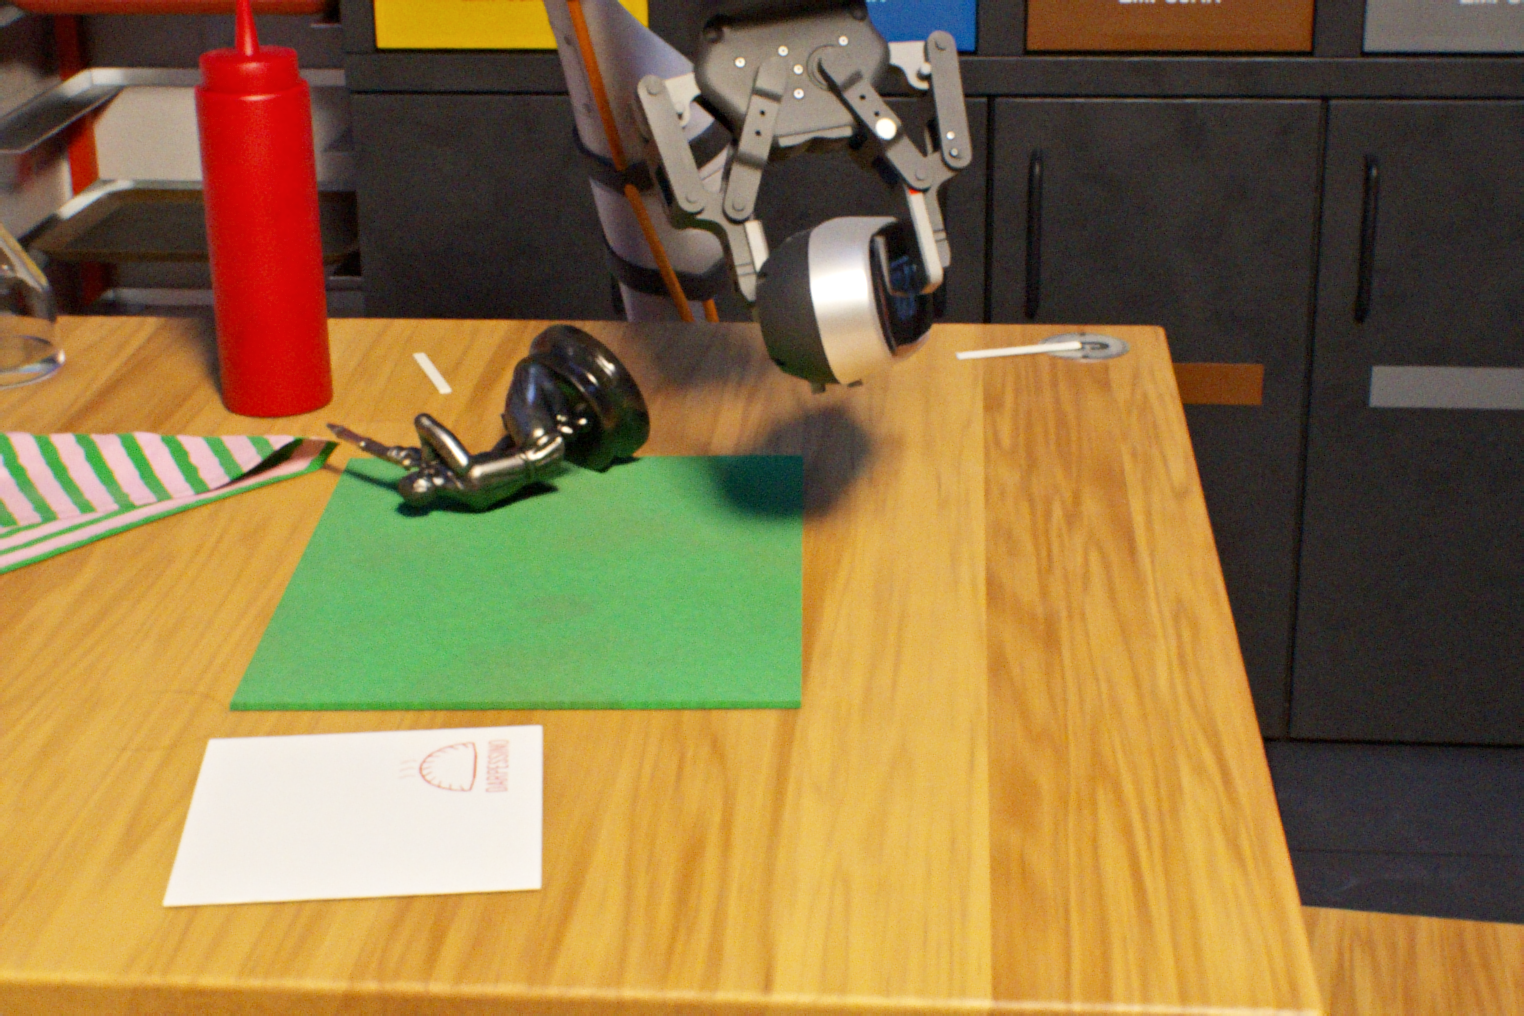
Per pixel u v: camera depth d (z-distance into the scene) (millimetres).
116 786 918
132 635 1043
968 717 960
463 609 1053
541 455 1146
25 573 1107
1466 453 2471
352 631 1034
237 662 1017
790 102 1065
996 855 861
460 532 1134
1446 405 2456
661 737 948
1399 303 2428
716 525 1137
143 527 1156
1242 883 841
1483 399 2451
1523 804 2477
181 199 2968
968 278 2460
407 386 1339
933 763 925
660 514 1151
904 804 896
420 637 1028
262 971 799
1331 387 2462
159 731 959
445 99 2450
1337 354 2450
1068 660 1007
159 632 1045
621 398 1173
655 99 1052
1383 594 2528
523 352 1391
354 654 1013
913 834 876
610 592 1068
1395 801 2487
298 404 1294
